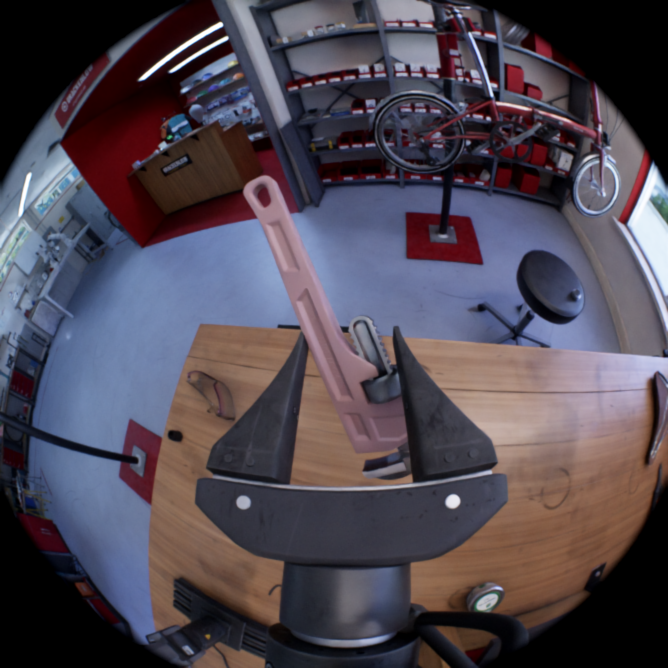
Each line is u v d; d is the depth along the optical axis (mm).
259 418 117
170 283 2223
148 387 1666
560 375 355
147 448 1398
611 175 664
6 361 1740
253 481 98
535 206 1702
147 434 1453
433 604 219
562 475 267
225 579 300
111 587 692
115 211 2286
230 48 1624
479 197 1869
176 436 454
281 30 847
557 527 218
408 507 70
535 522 245
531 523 247
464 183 1856
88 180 1630
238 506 74
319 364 172
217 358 549
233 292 1891
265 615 249
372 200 2083
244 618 237
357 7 522
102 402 1740
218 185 2710
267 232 172
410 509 69
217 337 579
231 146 2262
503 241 1576
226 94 2514
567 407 322
